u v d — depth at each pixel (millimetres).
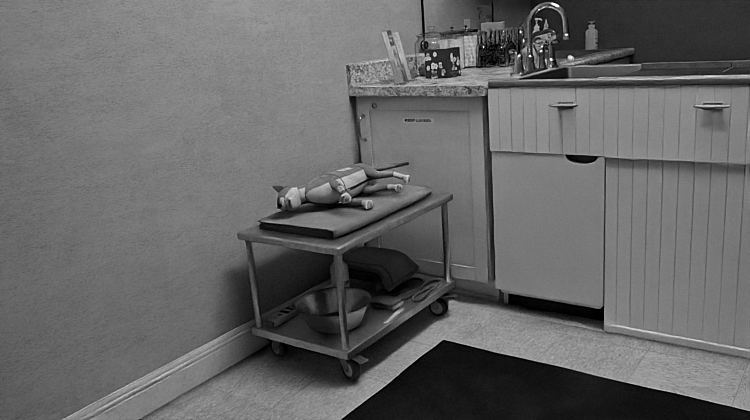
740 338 2341
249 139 2539
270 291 2704
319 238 2294
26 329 1923
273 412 2225
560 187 2563
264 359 2587
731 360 2330
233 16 2423
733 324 2343
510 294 2899
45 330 1968
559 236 2615
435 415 2130
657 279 2452
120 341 2173
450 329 2719
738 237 2264
